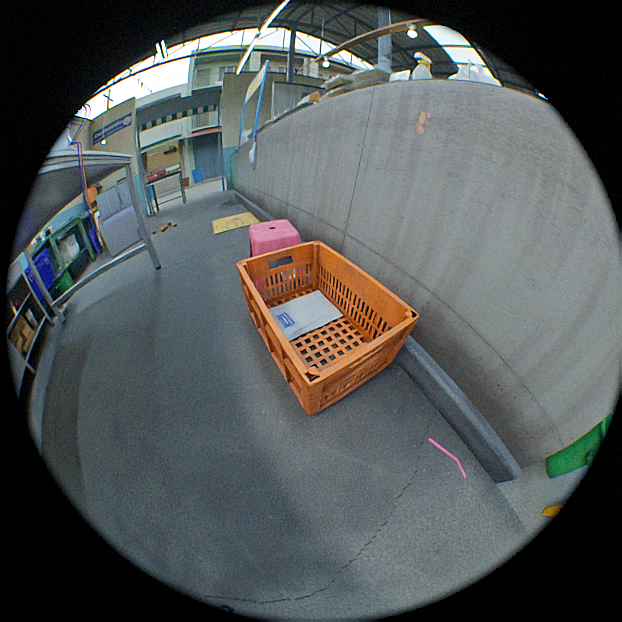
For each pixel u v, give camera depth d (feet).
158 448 1.118
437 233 1.357
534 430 0.651
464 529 0.546
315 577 0.424
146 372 1.700
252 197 6.065
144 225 2.629
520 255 0.774
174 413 1.440
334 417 1.614
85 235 3.570
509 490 0.651
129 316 2.336
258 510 0.927
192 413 1.488
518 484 0.640
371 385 1.858
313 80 7.416
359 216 2.112
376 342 1.291
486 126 0.526
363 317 2.159
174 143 6.936
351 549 0.666
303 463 1.290
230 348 2.107
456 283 1.332
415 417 1.577
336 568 0.507
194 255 3.809
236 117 7.962
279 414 1.611
